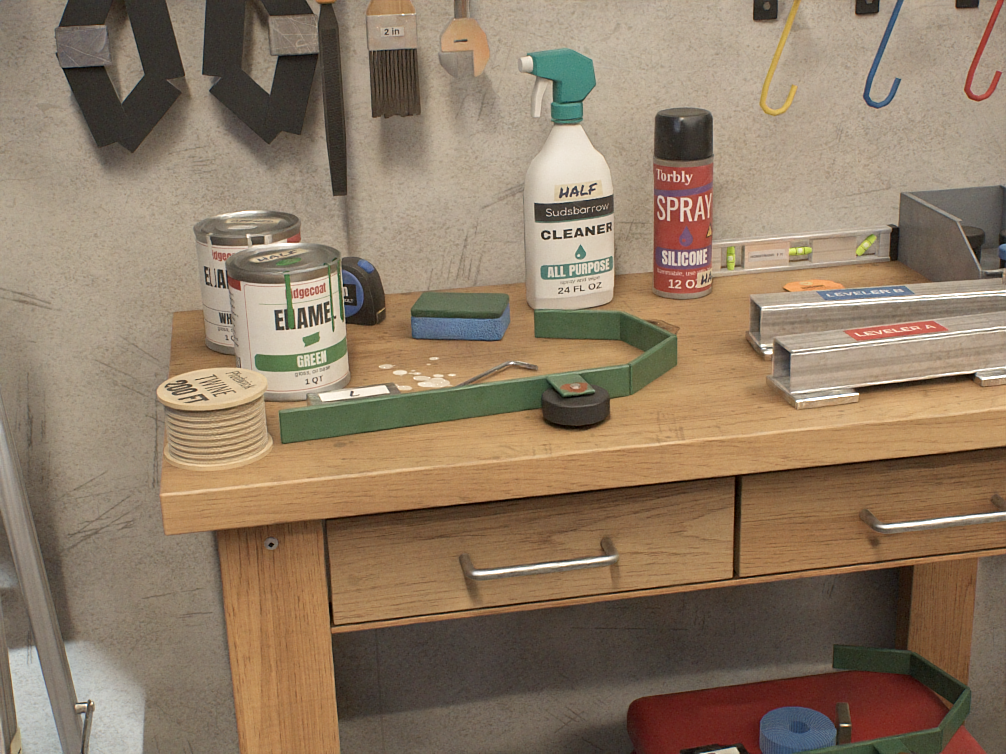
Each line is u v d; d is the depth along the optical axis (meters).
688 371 1.435
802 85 1.720
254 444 1.268
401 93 1.575
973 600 1.922
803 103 1.727
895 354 1.353
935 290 1.480
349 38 1.612
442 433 1.309
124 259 1.647
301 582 1.300
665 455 1.278
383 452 1.274
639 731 1.701
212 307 1.518
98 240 1.635
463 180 1.685
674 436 1.285
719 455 1.287
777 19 1.689
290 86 1.575
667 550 1.357
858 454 1.311
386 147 1.657
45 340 1.661
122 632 1.793
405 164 1.667
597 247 1.606
